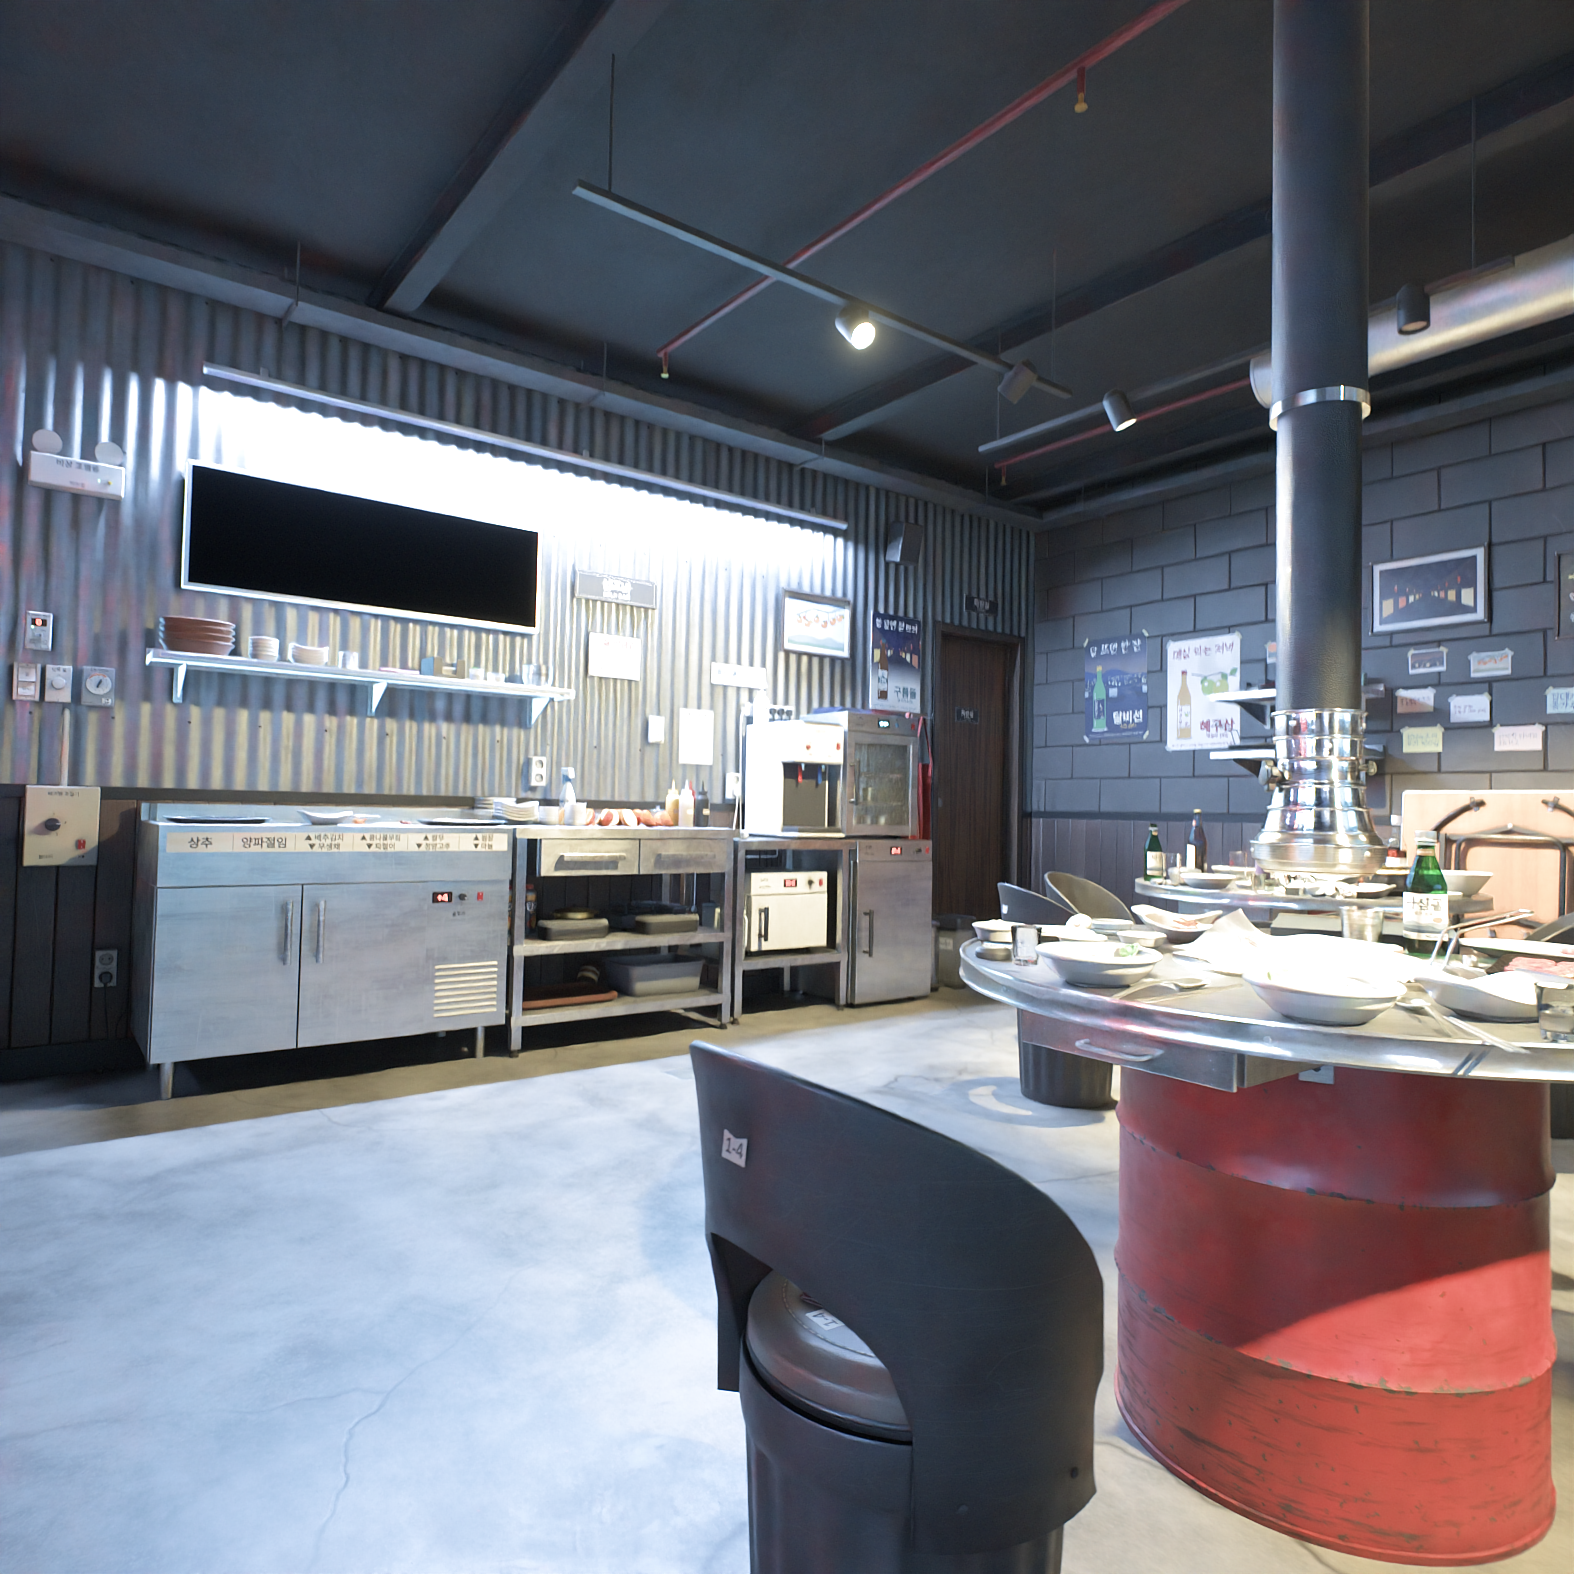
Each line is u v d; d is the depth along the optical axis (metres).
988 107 2.831
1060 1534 0.975
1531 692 4.323
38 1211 2.265
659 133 2.969
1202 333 4.115
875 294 3.862
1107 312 3.711
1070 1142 2.902
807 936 4.736
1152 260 3.569
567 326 4.172
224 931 3.150
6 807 3.308
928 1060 3.837
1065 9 2.482
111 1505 1.328
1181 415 4.952
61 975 3.390
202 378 3.665
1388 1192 1.293
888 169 3.112
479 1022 3.653
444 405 4.211
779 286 3.818
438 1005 3.566
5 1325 1.774
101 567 3.483
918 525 5.582
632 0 2.326
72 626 3.432
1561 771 4.232
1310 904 3.043
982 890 6.290
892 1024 4.482
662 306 3.989
